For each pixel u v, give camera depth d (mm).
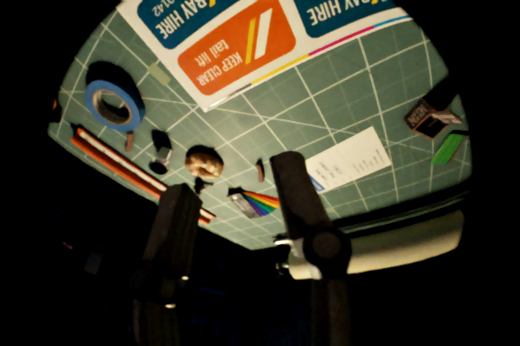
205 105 346
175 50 272
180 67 293
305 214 51
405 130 358
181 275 61
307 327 2503
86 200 1684
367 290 5937
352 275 5747
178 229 66
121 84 301
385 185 503
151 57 280
